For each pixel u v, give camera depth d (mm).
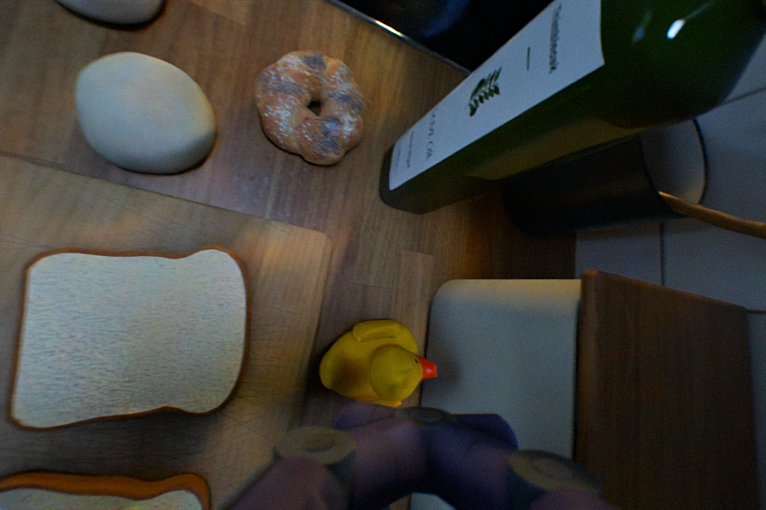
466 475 84
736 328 228
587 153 156
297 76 235
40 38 196
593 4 114
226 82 241
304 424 243
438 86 332
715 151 303
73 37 203
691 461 185
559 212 304
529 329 195
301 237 237
